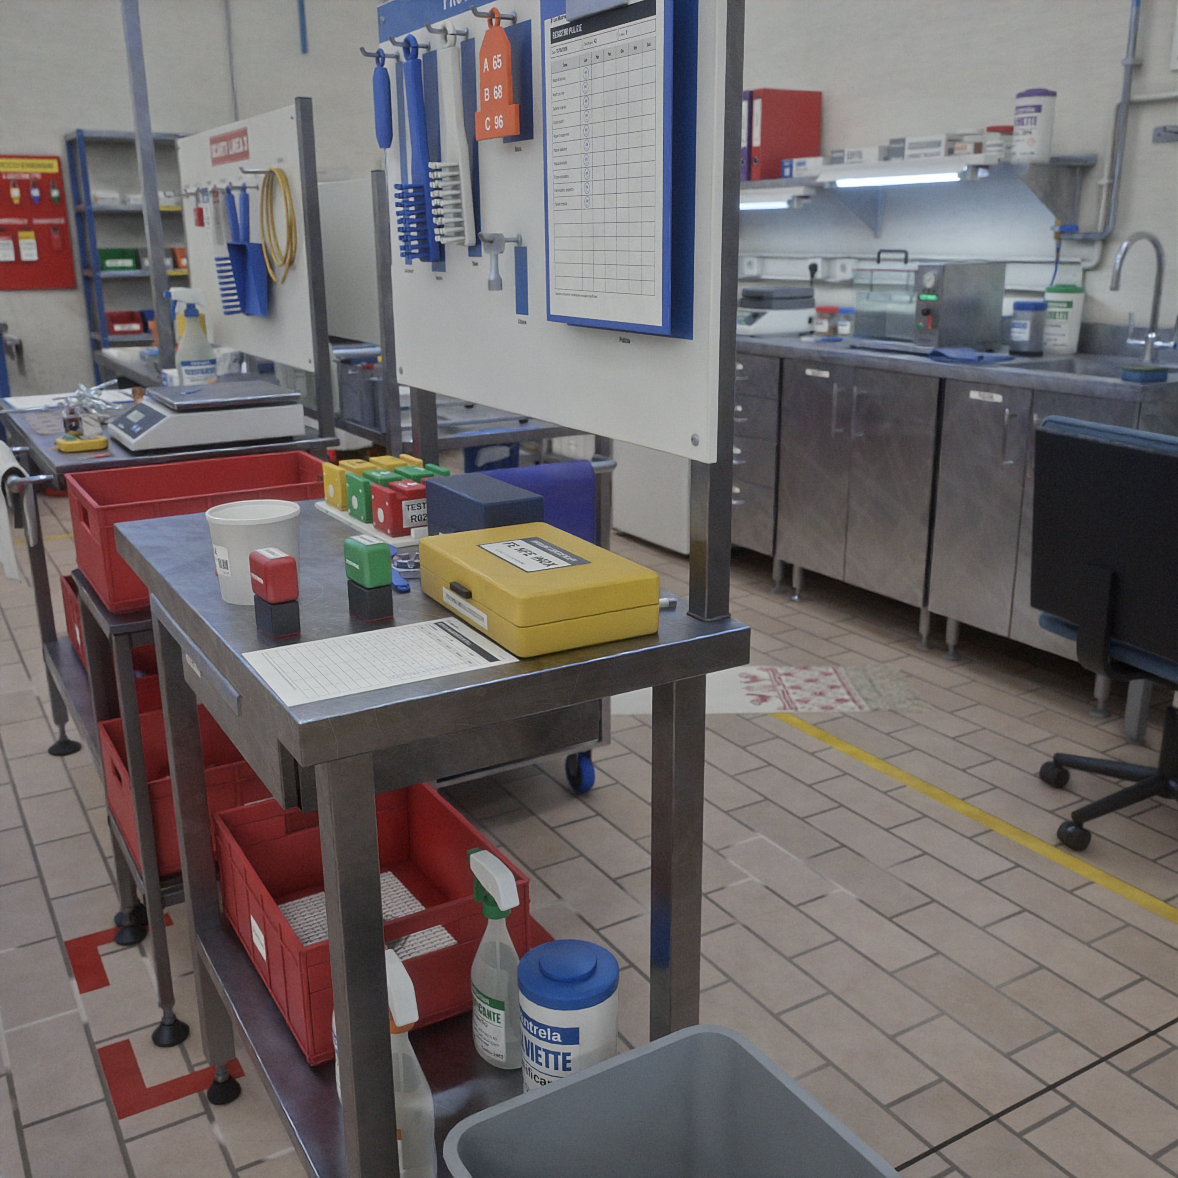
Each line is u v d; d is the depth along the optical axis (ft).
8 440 9.090
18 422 8.121
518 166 4.349
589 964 4.244
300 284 7.307
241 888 5.338
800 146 14.666
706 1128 3.890
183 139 9.199
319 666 3.462
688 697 3.855
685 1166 3.902
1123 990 6.772
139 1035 6.468
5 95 18.901
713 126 3.358
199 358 9.091
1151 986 6.806
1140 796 8.413
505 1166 3.513
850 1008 6.637
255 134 7.622
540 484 7.806
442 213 4.613
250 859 5.762
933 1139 5.676
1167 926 7.388
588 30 3.667
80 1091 6.048
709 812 8.894
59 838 8.598
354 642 3.663
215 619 3.903
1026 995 6.736
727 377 3.646
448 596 3.940
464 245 4.704
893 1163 5.532
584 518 8.053
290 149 7.083
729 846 8.399
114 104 19.717
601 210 3.762
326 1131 4.397
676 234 3.583
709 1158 3.913
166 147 20.276
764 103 14.255
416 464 5.426
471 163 4.667
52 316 20.005
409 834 6.191
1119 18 11.245
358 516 5.097
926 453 11.616
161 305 11.642
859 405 12.308
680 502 15.374
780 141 14.501
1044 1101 5.916
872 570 12.516
